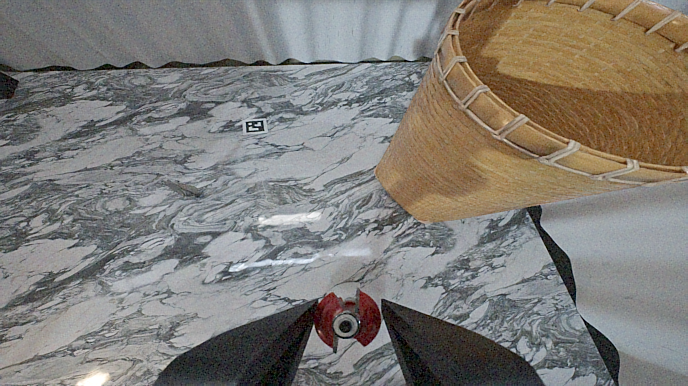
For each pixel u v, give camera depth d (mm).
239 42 498
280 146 474
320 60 608
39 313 334
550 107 310
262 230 405
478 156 176
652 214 293
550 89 294
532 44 255
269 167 454
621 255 349
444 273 401
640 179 135
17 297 340
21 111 459
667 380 316
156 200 411
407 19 511
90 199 403
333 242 407
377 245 411
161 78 518
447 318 374
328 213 427
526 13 222
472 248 422
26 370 309
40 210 389
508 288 400
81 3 394
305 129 495
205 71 536
